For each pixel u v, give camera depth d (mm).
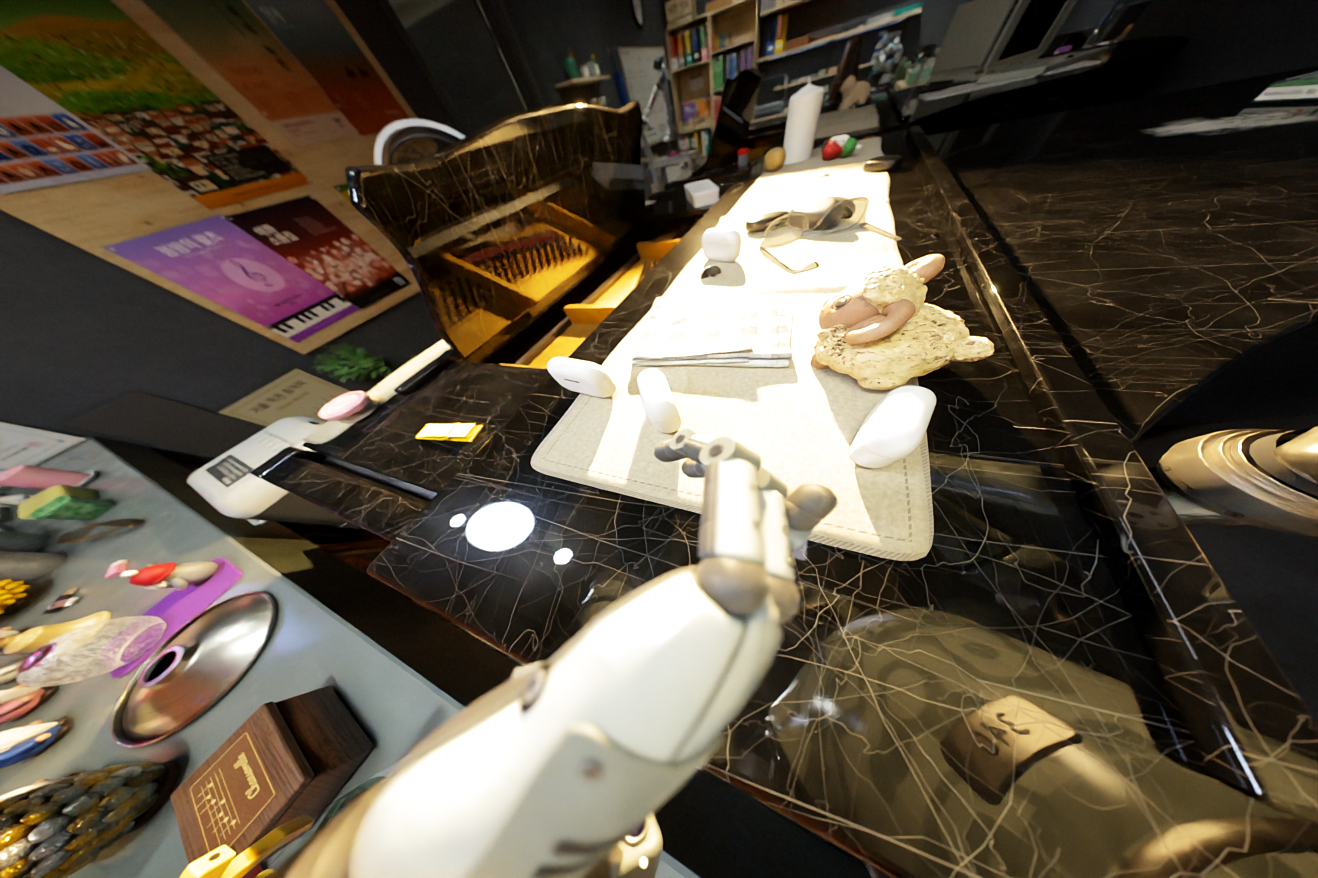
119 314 1109
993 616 112
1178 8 1019
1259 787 75
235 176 1239
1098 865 77
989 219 369
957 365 197
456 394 398
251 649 422
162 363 1210
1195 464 131
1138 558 108
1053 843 80
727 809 306
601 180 587
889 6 3210
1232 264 238
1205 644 91
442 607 155
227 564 541
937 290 257
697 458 91
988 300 230
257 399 1445
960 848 82
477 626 145
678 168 4284
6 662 457
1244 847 75
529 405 259
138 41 1012
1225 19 875
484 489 204
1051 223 334
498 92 2372
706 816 291
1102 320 225
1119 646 101
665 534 158
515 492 197
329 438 384
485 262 424
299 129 1359
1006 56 1029
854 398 194
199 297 1235
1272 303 206
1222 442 130
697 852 254
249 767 282
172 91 1083
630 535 162
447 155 321
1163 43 928
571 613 141
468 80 2354
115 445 1075
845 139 604
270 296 1394
